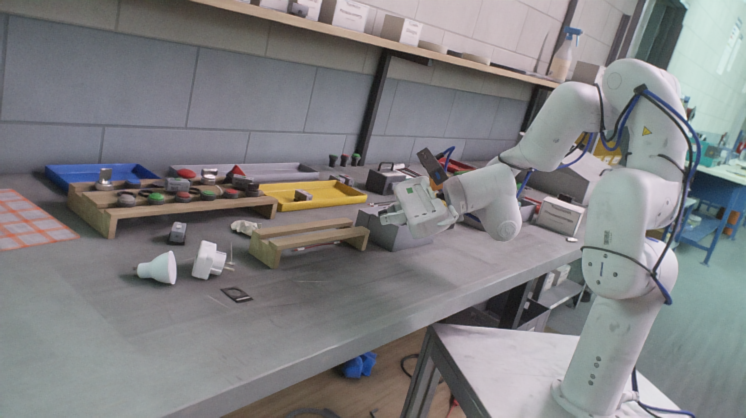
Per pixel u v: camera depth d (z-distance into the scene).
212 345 0.747
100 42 1.163
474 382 0.986
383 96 1.936
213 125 1.448
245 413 1.711
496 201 1.098
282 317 0.859
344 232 1.136
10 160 1.113
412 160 2.219
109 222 0.948
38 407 0.573
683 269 5.308
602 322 0.946
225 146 1.501
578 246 1.664
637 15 2.604
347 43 1.711
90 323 0.725
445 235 1.444
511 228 1.122
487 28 2.291
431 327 1.145
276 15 1.213
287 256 1.075
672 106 0.882
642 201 0.841
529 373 1.064
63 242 0.908
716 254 6.272
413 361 2.230
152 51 1.254
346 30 1.389
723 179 6.937
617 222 0.858
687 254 5.923
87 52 1.150
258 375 0.712
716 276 5.371
